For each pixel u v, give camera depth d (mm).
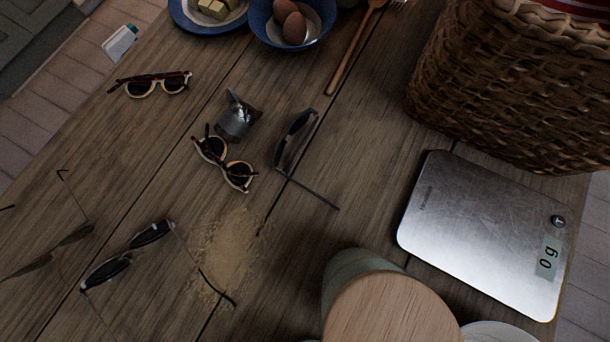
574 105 226
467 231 324
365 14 448
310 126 361
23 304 339
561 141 279
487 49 224
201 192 374
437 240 322
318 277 332
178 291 334
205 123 408
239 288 332
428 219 330
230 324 320
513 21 187
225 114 351
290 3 400
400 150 379
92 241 360
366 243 342
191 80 435
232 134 355
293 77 427
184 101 423
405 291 169
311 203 362
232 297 329
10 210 380
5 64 1216
